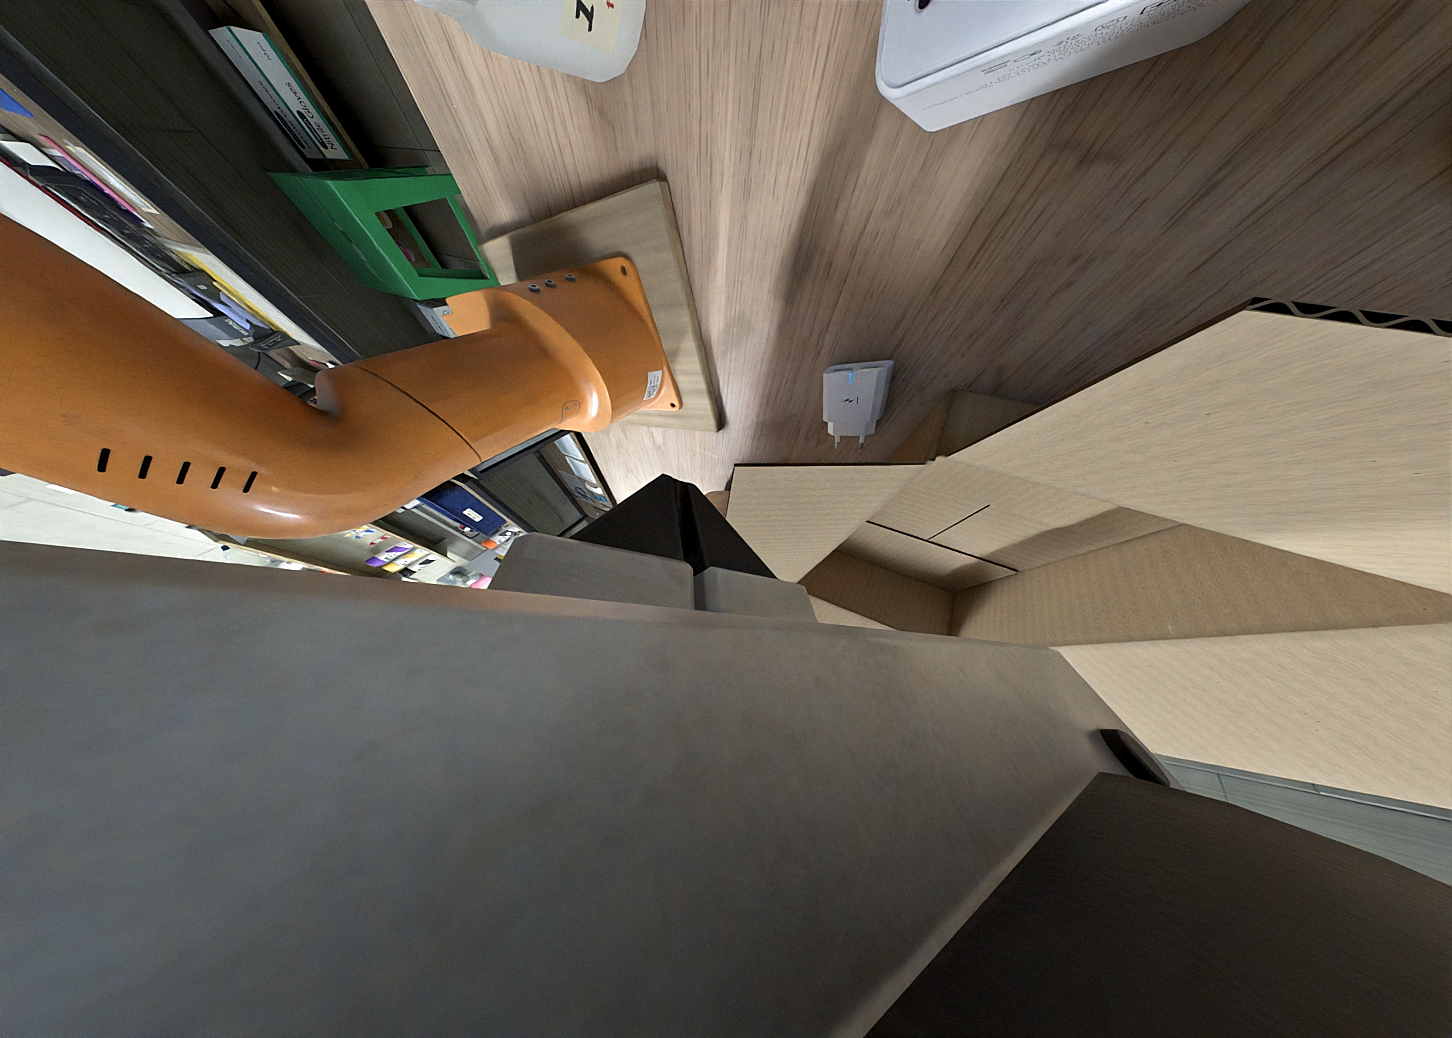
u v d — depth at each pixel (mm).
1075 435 88
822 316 184
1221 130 95
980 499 238
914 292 157
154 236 643
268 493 124
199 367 106
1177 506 106
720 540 57
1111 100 98
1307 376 52
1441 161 86
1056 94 101
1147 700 186
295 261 1004
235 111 812
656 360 239
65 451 93
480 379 170
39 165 524
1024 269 135
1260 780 961
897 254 148
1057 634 222
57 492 894
